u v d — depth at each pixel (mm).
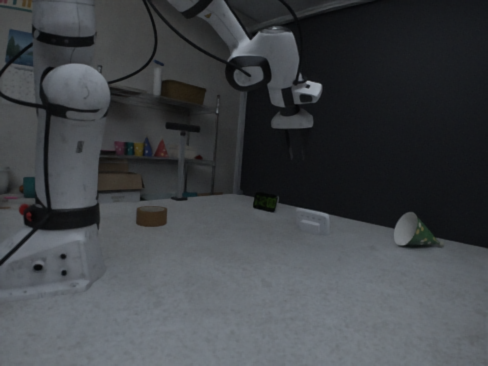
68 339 334
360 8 1183
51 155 438
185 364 322
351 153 1239
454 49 944
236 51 657
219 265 631
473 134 918
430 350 364
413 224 915
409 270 674
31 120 1557
